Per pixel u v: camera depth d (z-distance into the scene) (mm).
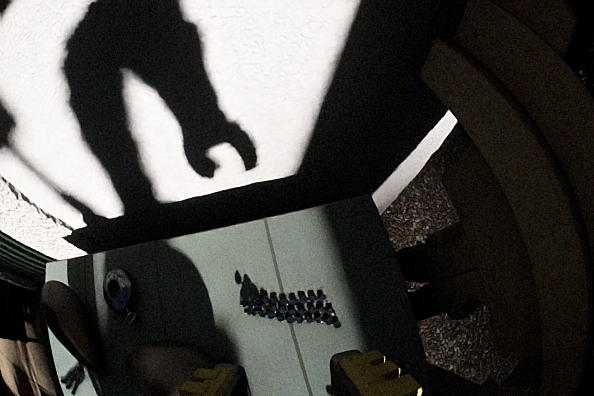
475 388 152
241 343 167
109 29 71
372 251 208
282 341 169
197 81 139
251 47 128
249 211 360
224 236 212
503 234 122
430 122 253
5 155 74
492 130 91
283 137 226
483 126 97
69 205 196
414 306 280
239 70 143
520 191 78
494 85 79
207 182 260
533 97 60
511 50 60
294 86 169
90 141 141
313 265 202
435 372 252
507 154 84
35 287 523
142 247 201
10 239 213
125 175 198
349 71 165
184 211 303
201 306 180
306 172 300
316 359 162
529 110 67
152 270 191
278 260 203
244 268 198
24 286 432
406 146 297
